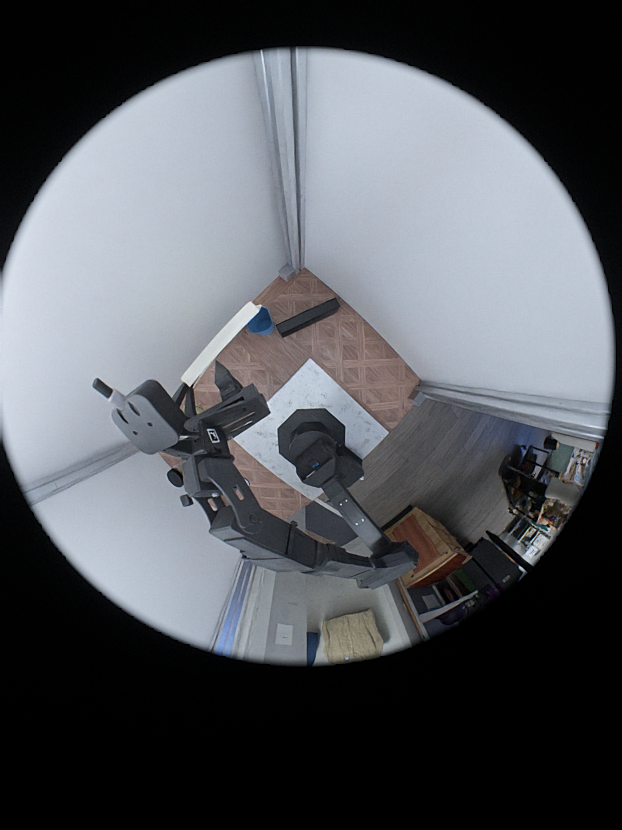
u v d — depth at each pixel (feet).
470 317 0.670
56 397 0.338
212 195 0.553
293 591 1.106
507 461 3.938
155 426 0.305
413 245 0.655
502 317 0.482
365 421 1.699
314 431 1.432
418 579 1.413
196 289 1.004
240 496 1.714
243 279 1.360
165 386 1.483
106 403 0.797
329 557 0.373
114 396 0.247
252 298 1.748
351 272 1.271
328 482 1.100
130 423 0.282
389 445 4.143
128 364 0.856
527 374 0.463
